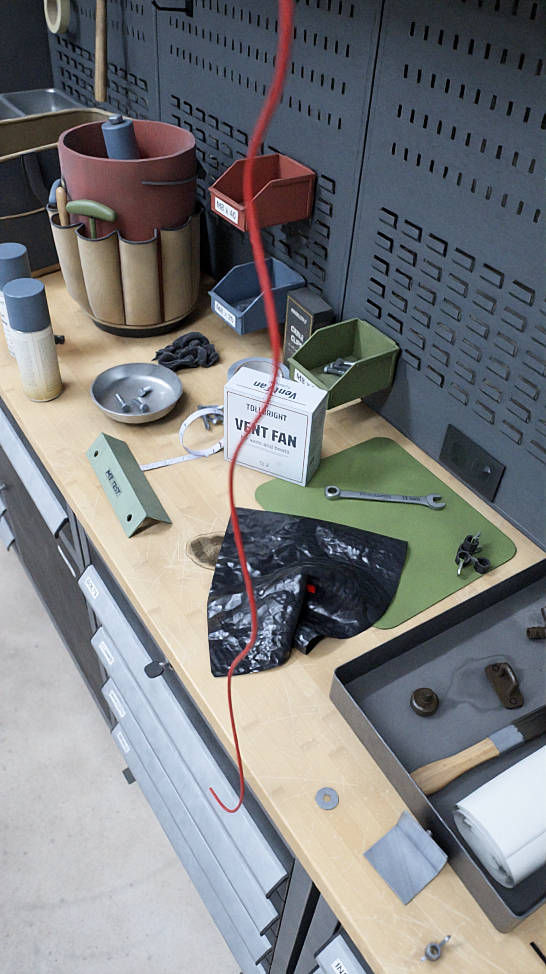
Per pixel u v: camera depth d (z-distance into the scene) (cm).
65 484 105.5
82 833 157.9
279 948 100.7
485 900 64.5
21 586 208.3
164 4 133.1
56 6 174.9
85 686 185.5
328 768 75.6
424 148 93.1
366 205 106.5
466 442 105.9
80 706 181.2
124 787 166.4
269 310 35.6
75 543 120.8
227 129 129.4
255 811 84.3
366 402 124.4
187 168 119.3
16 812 160.3
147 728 114.5
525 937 64.3
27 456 129.2
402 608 91.9
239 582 93.4
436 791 73.3
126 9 145.9
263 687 82.4
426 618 91.2
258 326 125.8
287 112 114.1
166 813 137.2
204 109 134.6
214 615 88.6
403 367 112.7
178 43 133.9
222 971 139.6
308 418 99.2
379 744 73.7
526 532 102.5
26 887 148.7
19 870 151.1
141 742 129.4
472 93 83.7
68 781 166.5
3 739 173.1
